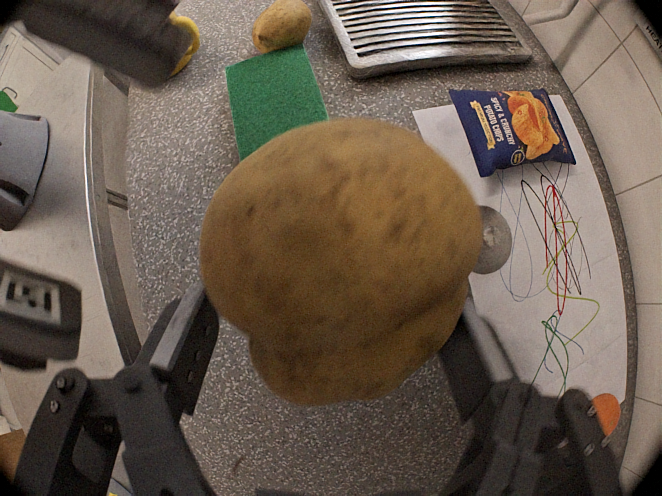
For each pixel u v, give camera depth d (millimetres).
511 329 272
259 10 343
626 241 268
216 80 330
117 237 1294
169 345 70
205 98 328
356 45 297
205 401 286
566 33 245
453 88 307
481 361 74
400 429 269
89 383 54
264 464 274
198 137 322
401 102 309
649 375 210
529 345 268
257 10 343
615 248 269
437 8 298
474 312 91
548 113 253
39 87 409
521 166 291
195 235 308
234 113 290
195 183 315
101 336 325
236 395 285
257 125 287
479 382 73
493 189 291
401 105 309
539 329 269
